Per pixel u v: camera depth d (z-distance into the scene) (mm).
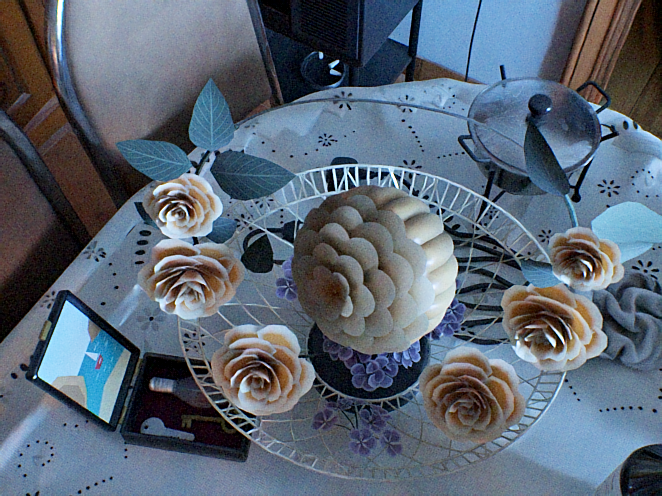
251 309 888
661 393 834
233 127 574
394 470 791
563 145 849
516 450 802
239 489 781
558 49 1795
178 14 1024
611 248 597
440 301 658
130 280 900
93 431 813
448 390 719
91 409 761
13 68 1778
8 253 918
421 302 643
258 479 786
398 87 1063
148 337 870
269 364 740
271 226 948
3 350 858
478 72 1980
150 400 825
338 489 781
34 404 818
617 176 988
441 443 805
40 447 804
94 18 905
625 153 1008
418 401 829
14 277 938
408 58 1962
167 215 624
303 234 674
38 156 924
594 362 853
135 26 963
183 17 1035
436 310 657
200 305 721
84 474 790
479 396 690
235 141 1013
